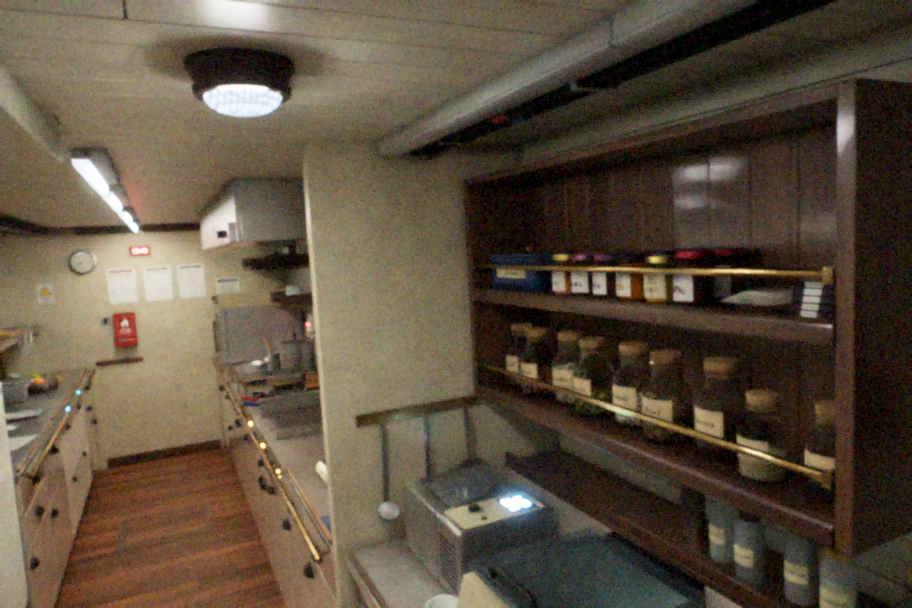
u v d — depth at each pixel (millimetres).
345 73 1120
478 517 1593
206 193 3122
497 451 2112
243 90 979
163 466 5556
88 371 5401
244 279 5977
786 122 1086
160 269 5654
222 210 3054
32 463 3035
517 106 1316
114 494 4953
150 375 5682
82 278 5401
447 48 1012
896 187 918
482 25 910
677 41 912
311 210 1789
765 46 1098
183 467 5499
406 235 1919
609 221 1694
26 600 2013
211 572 3648
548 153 1924
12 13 773
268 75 987
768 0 774
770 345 1277
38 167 1996
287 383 4125
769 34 1032
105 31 851
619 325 1697
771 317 1020
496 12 861
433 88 1264
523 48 1031
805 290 1008
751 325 1052
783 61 1184
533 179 1881
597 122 1689
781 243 1233
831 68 1110
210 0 767
